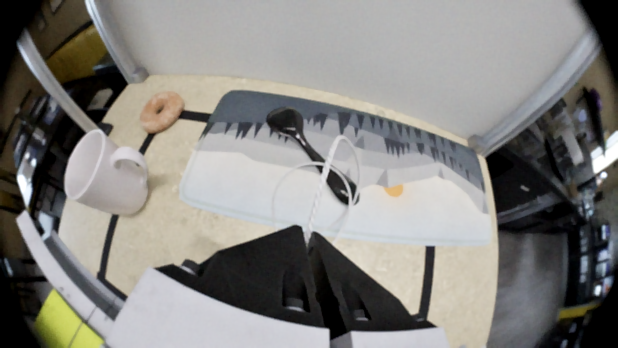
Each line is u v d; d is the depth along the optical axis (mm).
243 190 216
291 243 74
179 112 244
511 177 402
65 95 103
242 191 215
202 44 233
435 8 132
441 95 246
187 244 183
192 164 220
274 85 297
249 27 208
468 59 172
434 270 201
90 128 182
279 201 216
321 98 296
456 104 250
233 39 227
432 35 167
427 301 183
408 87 255
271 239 69
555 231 1024
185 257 176
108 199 120
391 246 211
